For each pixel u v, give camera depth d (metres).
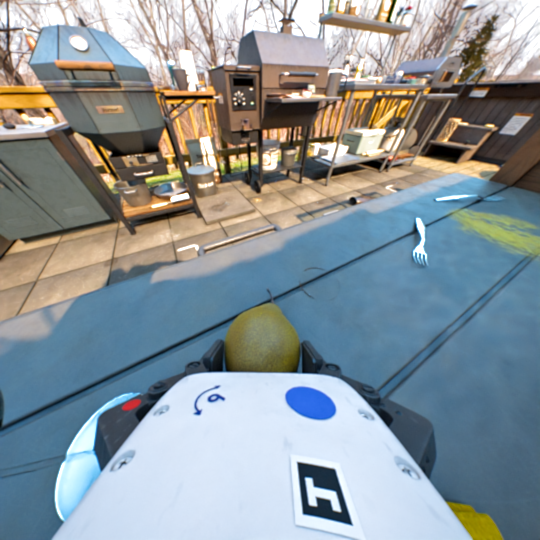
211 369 0.120
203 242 1.315
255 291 0.258
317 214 1.604
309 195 1.898
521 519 0.119
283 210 1.668
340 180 2.214
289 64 1.249
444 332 0.218
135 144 1.091
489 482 0.131
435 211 0.425
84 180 1.225
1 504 0.125
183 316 0.230
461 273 0.280
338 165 1.931
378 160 2.460
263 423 0.055
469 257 0.307
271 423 0.056
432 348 0.204
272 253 0.318
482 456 0.140
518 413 0.159
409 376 0.181
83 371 0.185
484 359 0.191
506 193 0.496
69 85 0.804
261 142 1.590
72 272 1.103
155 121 1.085
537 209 0.428
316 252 0.319
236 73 1.179
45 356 0.196
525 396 0.167
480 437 0.148
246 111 1.350
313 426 0.055
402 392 0.170
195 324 0.222
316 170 2.502
